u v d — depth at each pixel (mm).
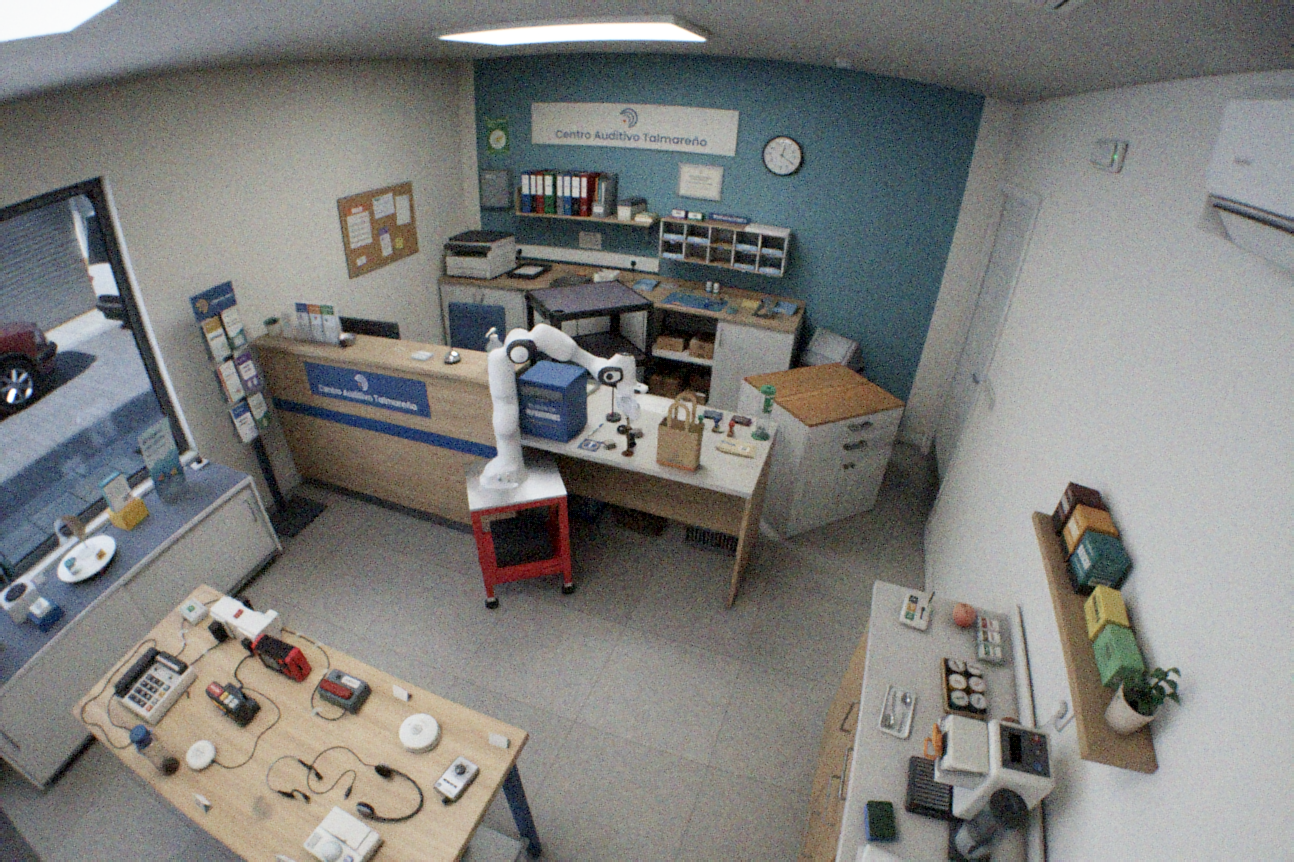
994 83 2270
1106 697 1006
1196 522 951
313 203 3055
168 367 2494
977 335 3453
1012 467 2228
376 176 3456
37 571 2000
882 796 1346
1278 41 548
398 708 1517
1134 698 951
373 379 2836
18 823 1631
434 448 3000
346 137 3080
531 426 2781
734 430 2969
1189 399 1035
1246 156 608
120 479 2244
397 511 3477
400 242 3904
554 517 3133
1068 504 1371
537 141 3946
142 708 1330
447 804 1322
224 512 2615
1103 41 1004
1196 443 990
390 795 1319
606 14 1895
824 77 3149
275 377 3088
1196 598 904
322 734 1422
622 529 3486
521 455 2616
